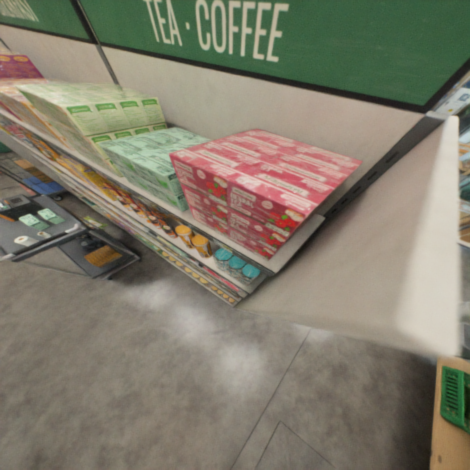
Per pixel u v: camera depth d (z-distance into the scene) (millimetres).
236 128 454
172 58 400
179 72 419
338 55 252
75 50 568
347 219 263
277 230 260
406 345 52
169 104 522
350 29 228
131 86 553
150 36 387
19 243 1002
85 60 579
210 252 688
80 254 1608
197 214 412
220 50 332
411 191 125
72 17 467
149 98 461
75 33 506
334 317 77
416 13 195
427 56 212
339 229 251
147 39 397
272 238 290
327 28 238
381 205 163
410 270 61
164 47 389
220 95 407
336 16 226
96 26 447
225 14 287
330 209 487
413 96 243
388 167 327
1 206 1039
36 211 1142
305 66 282
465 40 191
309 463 1058
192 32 334
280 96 338
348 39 236
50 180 2317
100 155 480
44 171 1857
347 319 68
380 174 344
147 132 518
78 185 1453
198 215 413
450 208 88
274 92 338
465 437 990
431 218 81
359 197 364
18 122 764
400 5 196
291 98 330
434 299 53
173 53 388
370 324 57
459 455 941
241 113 413
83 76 658
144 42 407
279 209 215
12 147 1581
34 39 648
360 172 366
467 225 2058
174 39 363
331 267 138
